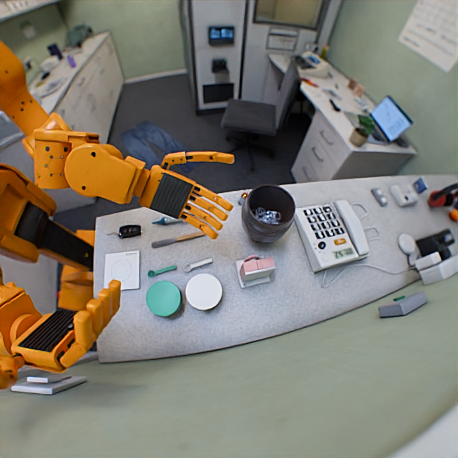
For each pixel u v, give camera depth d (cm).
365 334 23.0
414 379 8.4
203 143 193.8
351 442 6.0
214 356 38.0
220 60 151.1
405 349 13.1
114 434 9.9
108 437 9.4
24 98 29.9
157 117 213.2
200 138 197.0
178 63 250.0
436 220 63.3
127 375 28.8
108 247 54.6
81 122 131.5
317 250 50.7
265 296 50.8
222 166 181.4
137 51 215.1
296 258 55.1
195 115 214.5
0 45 19.5
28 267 104.9
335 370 15.4
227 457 7.2
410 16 64.5
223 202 34.9
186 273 52.6
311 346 27.2
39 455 6.1
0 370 7.7
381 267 54.5
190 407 14.5
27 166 102.5
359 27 103.4
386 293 51.1
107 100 184.8
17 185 38.3
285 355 26.5
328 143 113.4
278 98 139.4
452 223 63.4
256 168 181.8
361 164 112.8
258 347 38.1
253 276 47.1
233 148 178.3
